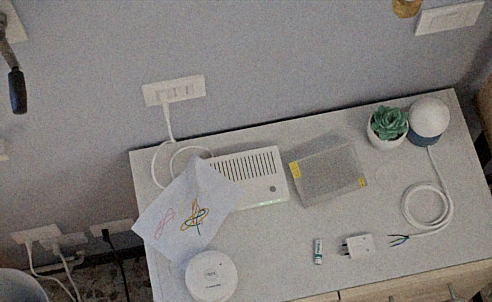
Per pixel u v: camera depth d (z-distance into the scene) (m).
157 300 1.588
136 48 1.363
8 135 1.557
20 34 1.241
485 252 1.621
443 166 1.693
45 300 2.323
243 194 1.641
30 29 1.246
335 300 1.589
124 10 1.253
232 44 1.418
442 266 1.610
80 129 1.599
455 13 1.464
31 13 1.209
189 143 1.718
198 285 1.563
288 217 1.653
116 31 1.302
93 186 1.885
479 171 1.688
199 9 1.294
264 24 1.379
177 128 1.690
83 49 1.331
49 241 2.150
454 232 1.637
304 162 1.658
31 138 1.590
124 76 1.442
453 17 1.466
